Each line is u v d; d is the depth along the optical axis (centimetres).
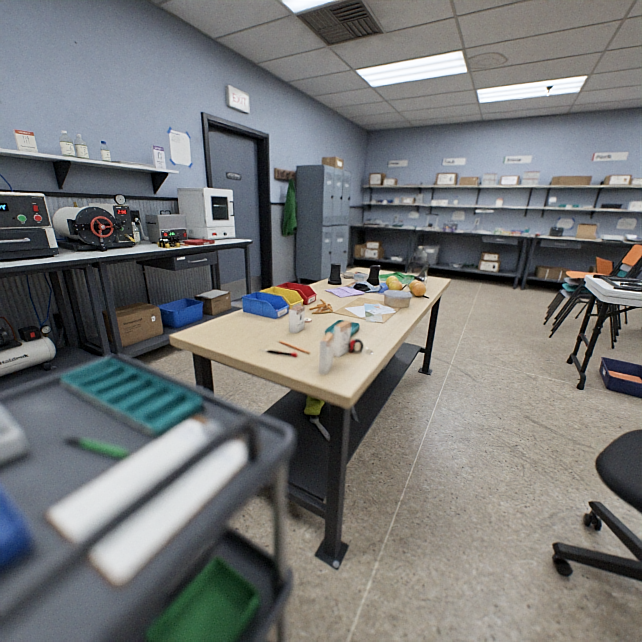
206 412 59.7
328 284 204.2
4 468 45.9
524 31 276.6
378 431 182.8
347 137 579.0
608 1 234.3
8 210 165.3
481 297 479.1
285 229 452.6
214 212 320.5
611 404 217.2
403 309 158.4
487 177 548.4
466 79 381.2
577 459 167.0
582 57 318.5
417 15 259.3
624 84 379.5
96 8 224.1
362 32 288.6
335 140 543.9
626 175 461.9
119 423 55.9
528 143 526.7
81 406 60.1
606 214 503.0
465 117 534.5
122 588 32.2
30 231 173.4
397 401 212.0
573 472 158.5
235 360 102.6
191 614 58.7
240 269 415.9
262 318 138.9
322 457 133.9
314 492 117.3
